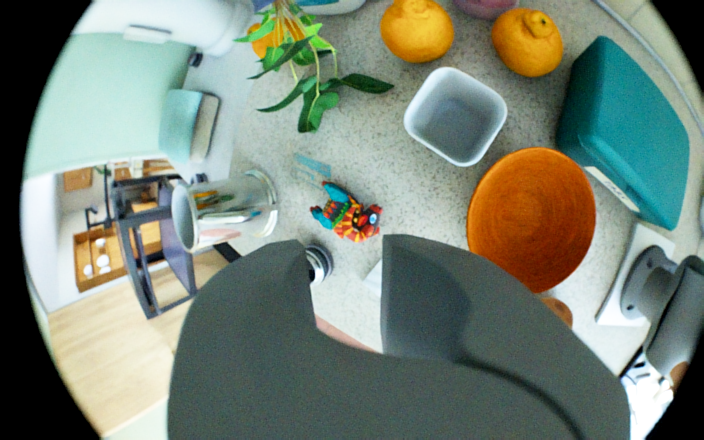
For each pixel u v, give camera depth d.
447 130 0.196
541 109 0.157
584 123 0.099
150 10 0.102
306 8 0.195
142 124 0.396
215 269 1.440
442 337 0.052
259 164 0.290
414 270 0.069
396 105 0.210
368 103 0.220
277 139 0.271
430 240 0.086
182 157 0.332
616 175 0.100
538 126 0.163
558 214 0.157
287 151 0.268
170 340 0.744
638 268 0.112
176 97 0.286
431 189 0.214
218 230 0.210
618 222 0.137
